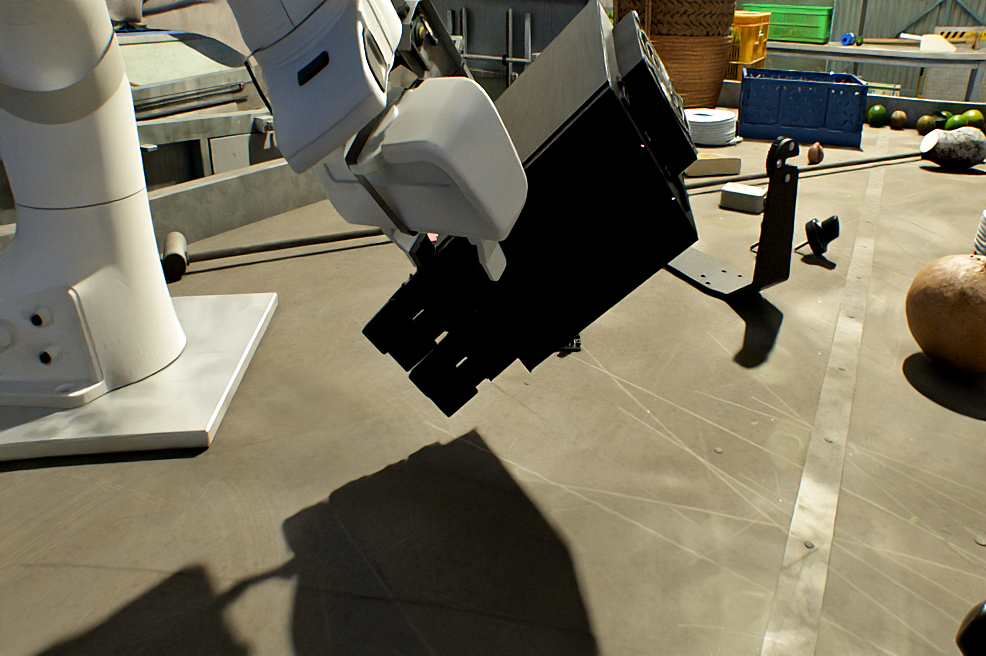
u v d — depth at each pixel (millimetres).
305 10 367
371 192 463
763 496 550
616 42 517
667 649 422
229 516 520
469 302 550
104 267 626
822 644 426
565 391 686
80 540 495
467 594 457
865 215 1235
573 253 498
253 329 760
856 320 842
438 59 2982
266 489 549
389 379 702
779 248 841
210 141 1928
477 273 510
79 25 559
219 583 462
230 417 638
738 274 952
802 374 724
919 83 7599
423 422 635
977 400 683
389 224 502
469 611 445
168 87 2621
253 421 633
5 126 579
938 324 702
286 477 562
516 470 574
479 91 403
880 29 8212
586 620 440
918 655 419
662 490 554
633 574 475
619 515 527
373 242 1071
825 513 531
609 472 573
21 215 608
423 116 406
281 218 1170
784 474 575
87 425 592
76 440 575
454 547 495
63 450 576
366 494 545
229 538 500
